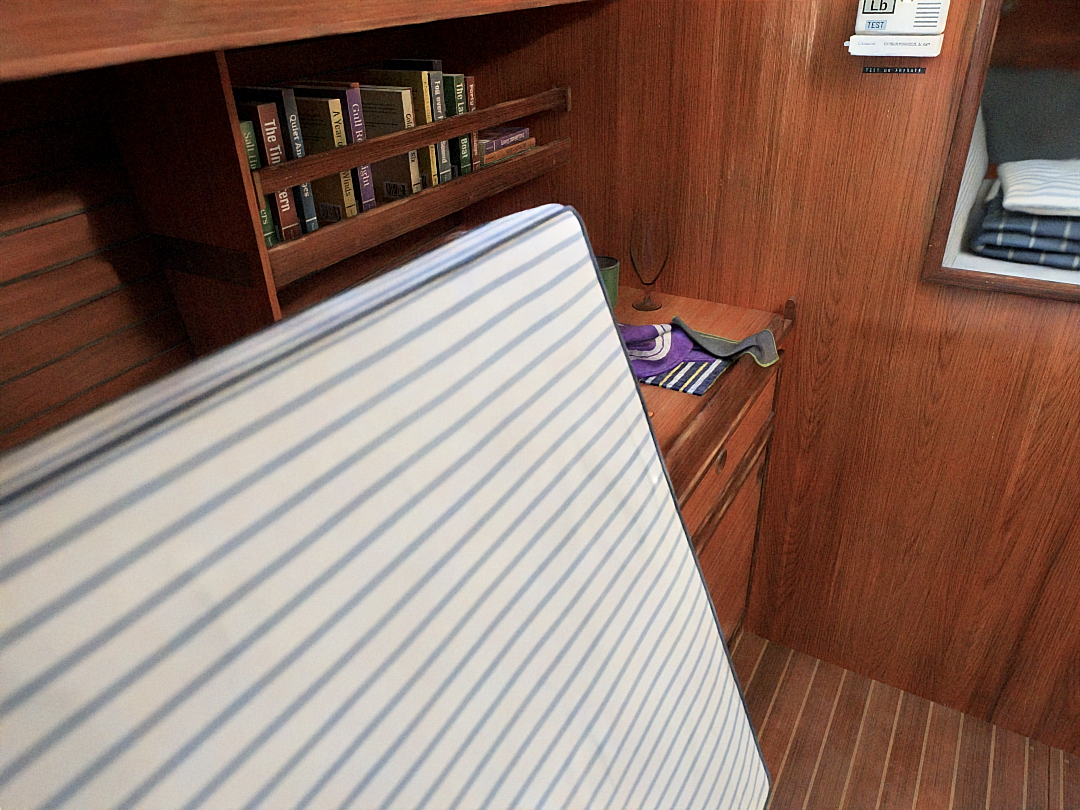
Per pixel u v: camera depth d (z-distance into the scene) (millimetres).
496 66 1567
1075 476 1338
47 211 930
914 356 1390
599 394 639
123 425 349
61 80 937
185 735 338
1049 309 1245
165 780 329
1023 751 1589
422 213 1202
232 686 357
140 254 1044
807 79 1280
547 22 1470
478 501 503
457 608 477
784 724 1664
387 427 449
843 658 1778
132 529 333
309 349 423
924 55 1144
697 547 1224
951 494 1469
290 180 974
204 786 341
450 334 507
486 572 503
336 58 1368
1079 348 1247
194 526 354
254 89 985
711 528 1266
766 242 1438
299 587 391
